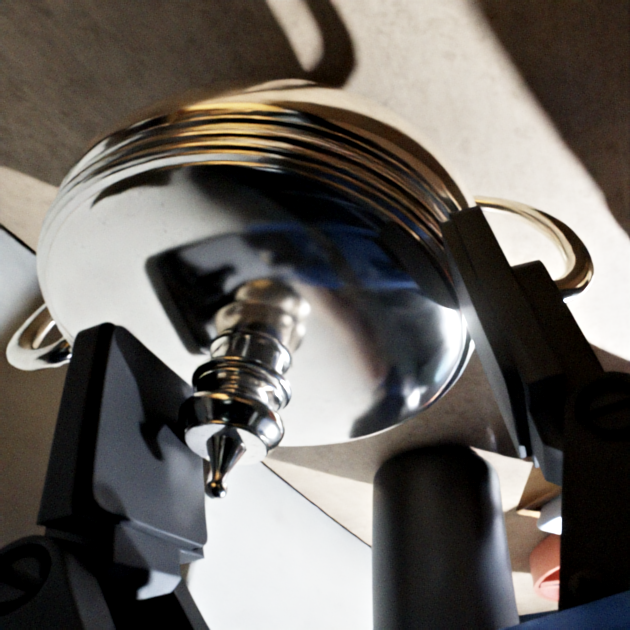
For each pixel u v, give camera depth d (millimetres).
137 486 68
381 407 125
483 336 74
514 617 238
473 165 159
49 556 56
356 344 105
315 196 80
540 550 420
